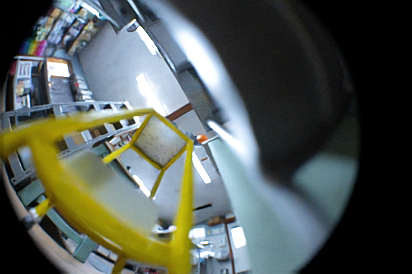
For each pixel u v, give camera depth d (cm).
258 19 7.5
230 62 10.8
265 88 11.0
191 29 7.2
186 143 68.2
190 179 29.6
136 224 14.8
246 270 89.7
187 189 24.8
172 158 72.0
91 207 8.4
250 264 6.7
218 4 7.8
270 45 8.8
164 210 333.9
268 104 11.6
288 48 8.0
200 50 8.1
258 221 14.2
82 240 25.8
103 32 175.9
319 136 10.0
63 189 6.9
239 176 29.9
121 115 31.0
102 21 155.9
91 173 16.3
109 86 224.5
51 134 10.0
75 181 9.8
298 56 7.9
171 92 213.8
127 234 8.8
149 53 192.3
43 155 6.7
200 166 251.6
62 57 136.9
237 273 93.5
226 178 32.6
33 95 59.7
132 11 51.2
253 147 9.8
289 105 10.9
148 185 301.3
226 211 303.0
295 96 10.3
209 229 289.0
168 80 206.9
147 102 226.2
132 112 37.7
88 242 27.8
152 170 280.3
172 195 301.6
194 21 9.5
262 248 8.4
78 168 14.6
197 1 8.1
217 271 125.3
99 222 7.7
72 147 52.0
